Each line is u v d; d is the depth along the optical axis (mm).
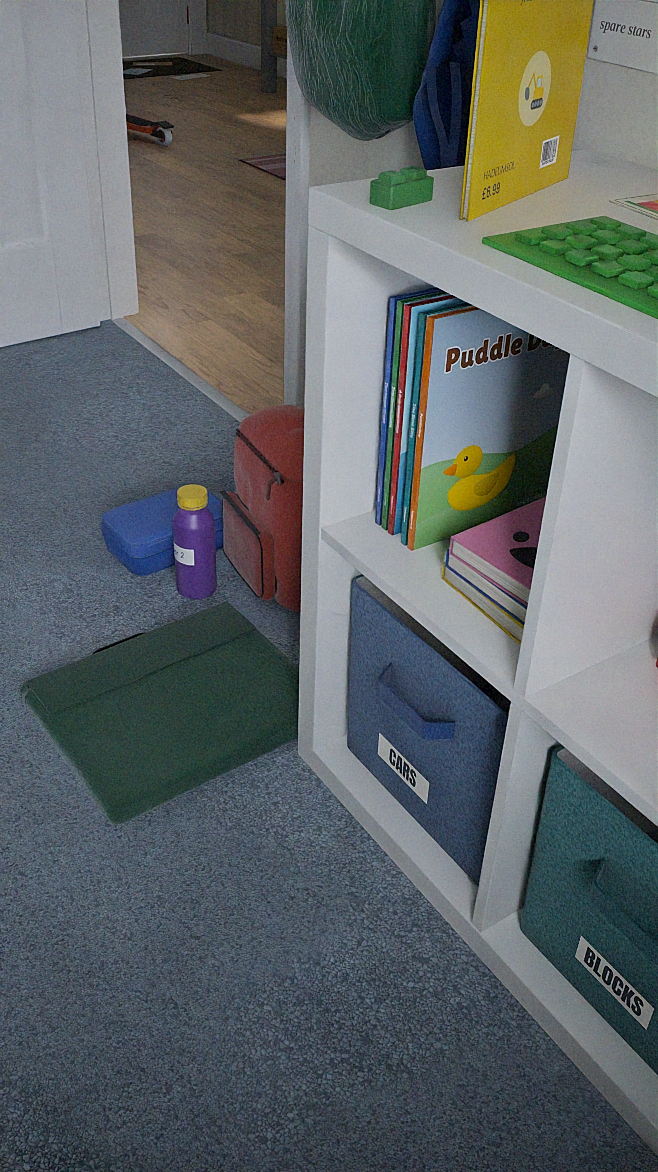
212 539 1729
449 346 1074
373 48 1328
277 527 1663
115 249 2681
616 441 880
